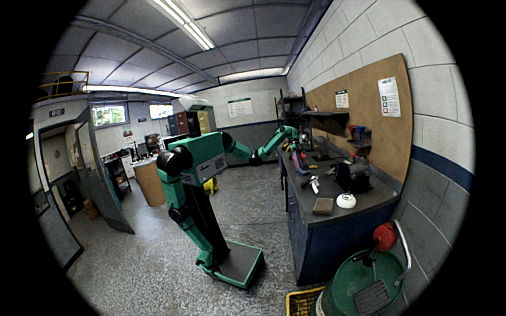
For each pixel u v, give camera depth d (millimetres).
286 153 1465
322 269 610
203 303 616
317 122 1685
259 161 912
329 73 1102
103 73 1938
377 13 219
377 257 319
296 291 688
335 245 533
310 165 995
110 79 2476
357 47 565
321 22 822
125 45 1549
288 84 3129
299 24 2333
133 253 1027
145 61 2686
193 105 518
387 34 262
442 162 148
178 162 483
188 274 924
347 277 309
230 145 831
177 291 693
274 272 936
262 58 4699
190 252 1229
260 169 3507
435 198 166
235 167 3917
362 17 350
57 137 1039
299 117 2176
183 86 6426
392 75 364
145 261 966
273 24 2396
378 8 183
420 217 238
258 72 6549
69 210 1181
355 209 471
